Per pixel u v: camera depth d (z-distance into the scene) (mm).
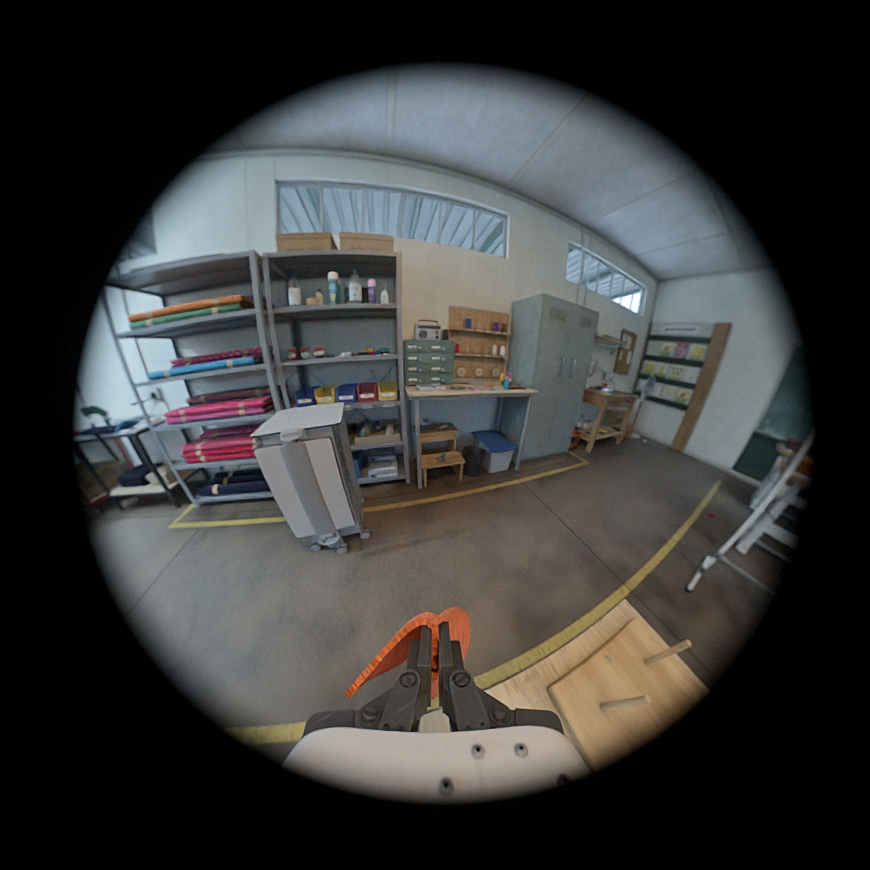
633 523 1246
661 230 1288
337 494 887
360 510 1200
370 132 771
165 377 820
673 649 124
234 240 934
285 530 1169
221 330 1145
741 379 1543
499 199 1355
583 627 682
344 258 1055
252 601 705
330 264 1087
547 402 1924
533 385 1783
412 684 61
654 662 140
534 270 1750
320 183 985
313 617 713
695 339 1983
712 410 1936
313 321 1406
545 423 2034
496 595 884
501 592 898
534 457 2199
